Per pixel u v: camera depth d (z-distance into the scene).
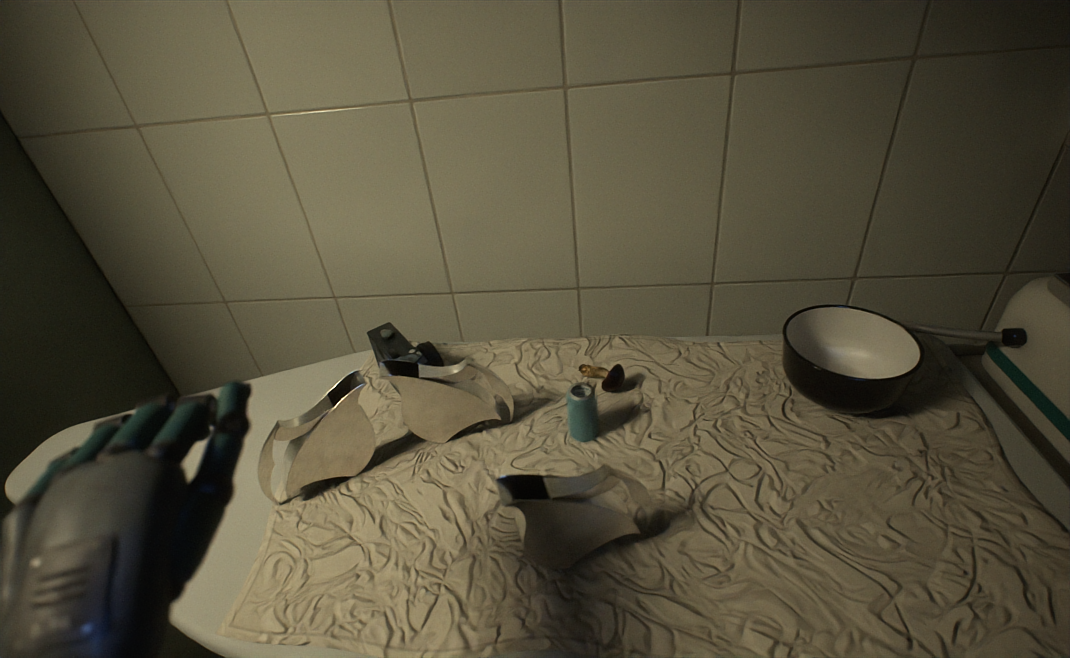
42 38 0.692
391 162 0.745
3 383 0.747
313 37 0.661
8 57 0.710
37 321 0.795
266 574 0.487
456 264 0.829
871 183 0.699
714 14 0.607
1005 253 0.735
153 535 0.235
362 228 0.809
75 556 0.222
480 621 0.433
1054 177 0.672
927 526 0.460
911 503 0.479
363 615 0.447
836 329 0.621
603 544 0.478
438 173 0.748
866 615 0.407
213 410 0.307
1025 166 0.668
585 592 0.444
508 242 0.799
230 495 0.274
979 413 0.553
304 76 0.689
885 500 0.484
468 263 0.826
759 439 0.556
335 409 0.521
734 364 0.654
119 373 0.928
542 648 0.412
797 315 0.605
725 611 0.420
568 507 0.418
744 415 0.585
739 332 0.852
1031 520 0.454
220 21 0.661
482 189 0.755
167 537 0.240
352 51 0.666
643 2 0.607
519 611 0.437
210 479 0.269
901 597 0.415
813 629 0.403
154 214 0.829
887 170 0.687
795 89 0.643
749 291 0.808
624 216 0.758
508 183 0.746
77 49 0.696
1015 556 0.431
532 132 0.703
